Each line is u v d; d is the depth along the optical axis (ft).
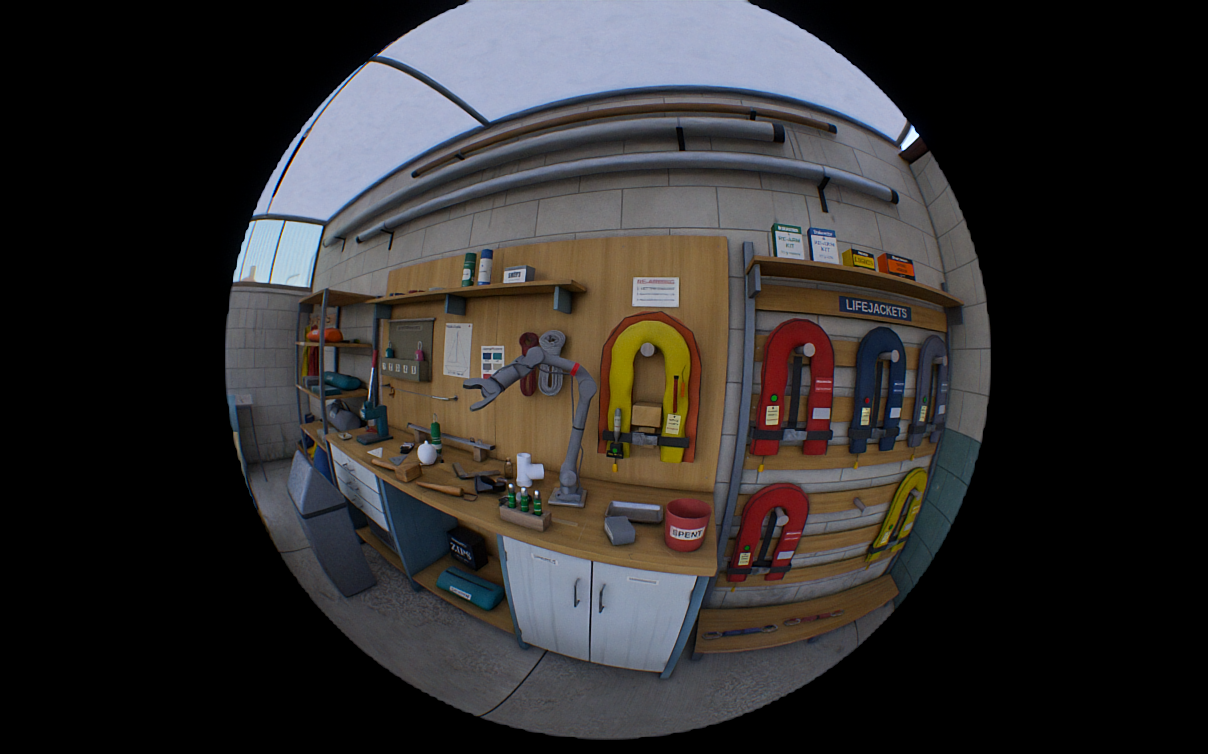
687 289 4.159
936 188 1.783
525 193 4.958
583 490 4.025
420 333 5.526
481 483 3.673
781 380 3.613
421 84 3.065
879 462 3.239
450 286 5.320
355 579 2.862
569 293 4.516
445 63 2.679
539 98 4.550
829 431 3.382
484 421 5.095
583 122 4.658
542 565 2.831
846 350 3.486
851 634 1.670
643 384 4.337
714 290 4.056
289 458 6.346
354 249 6.757
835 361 3.542
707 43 2.547
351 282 6.705
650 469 4.310
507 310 4.943
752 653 2.657
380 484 3.734
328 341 5.007
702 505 2.950
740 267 4.013
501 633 3.368
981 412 1.098
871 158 3.095
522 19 1.968
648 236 4.299
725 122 3.545
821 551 3.534
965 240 1.255
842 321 3.580
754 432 3.694
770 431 3.632
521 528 2.960
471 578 3.998
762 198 3.873
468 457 4.920
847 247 3.498
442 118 4.555
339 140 3.382
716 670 2.459
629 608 2.563
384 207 5.832
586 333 4.564
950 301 2.256
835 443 3.599
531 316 4.816
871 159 3.100
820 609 2.903
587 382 3.688
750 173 3.901
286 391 6.760
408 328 5.643
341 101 1.841
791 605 3.381
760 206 3.890
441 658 2.179
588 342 4.556
